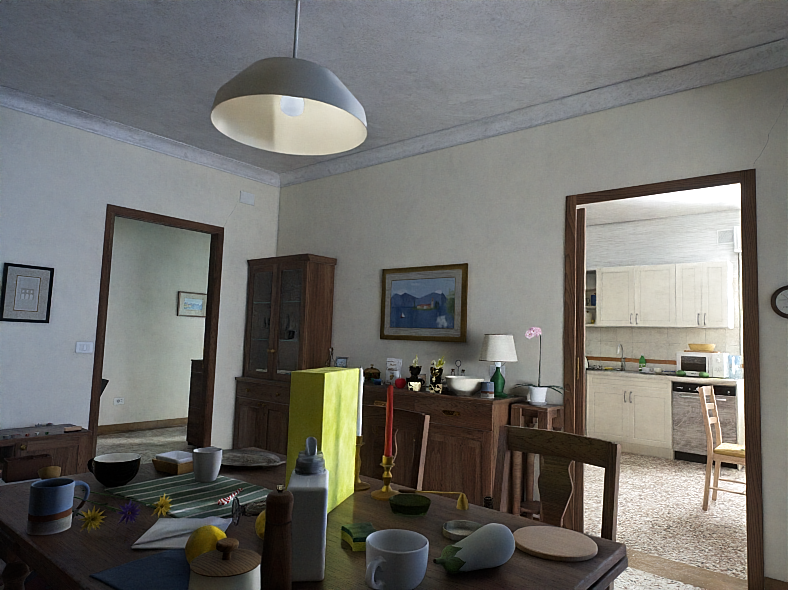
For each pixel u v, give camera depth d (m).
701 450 5.658
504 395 3.446
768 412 2.748
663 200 5.867
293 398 1.326
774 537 2.688
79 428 3.637
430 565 1.057
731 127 2.966
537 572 1.042
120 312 6.414
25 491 1.434
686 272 6.113
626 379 6.192
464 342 3.916
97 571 0.978
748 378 2.805
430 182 4.278
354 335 4.665
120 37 2.979
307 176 5.236
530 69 3.166
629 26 2.706
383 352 4.436
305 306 4.611
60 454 3.543
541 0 2.526
